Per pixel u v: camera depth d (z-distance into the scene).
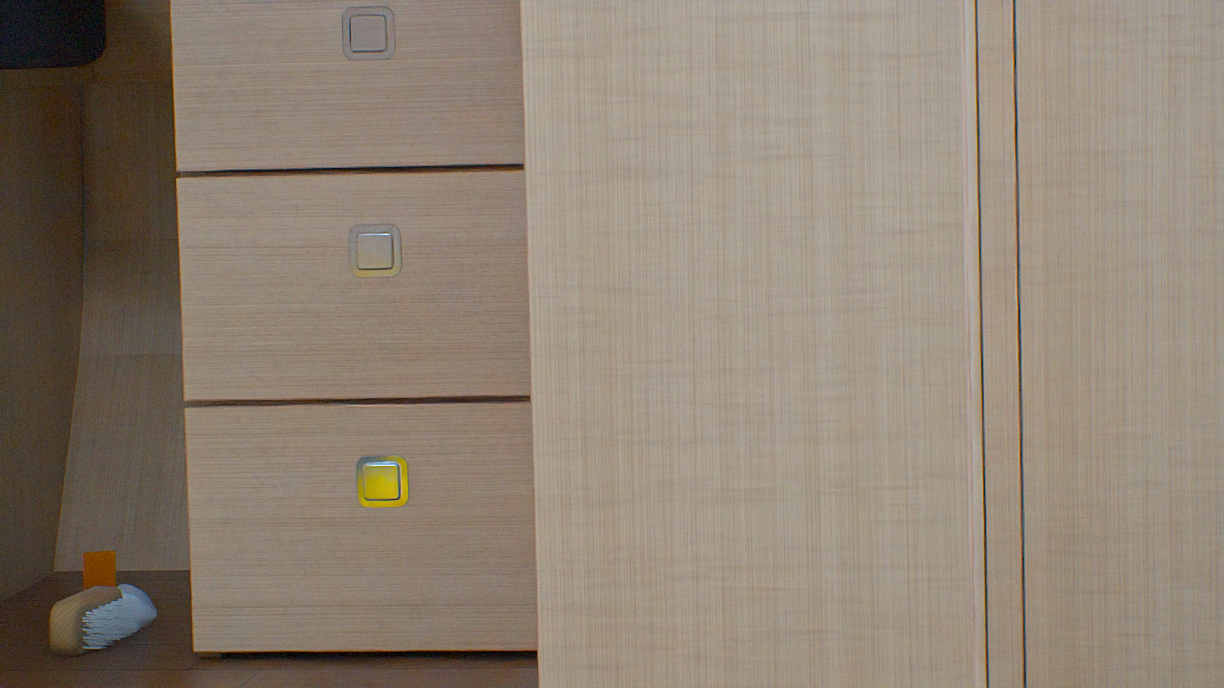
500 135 2.349
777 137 2.047
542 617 2.087
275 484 2.386
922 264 2.043
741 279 2.056
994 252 2.337
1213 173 2.316
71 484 2.880
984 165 2.333
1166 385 2.331
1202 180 2.317
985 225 2.336
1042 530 2.348
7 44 2.638
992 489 2.350
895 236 2.044
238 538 2.392
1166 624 2.344
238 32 2.364
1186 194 2.319
